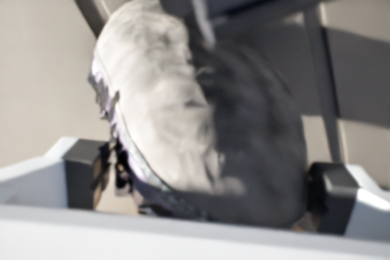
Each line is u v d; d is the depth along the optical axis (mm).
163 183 83
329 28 209
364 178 96
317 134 253
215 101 102
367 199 89
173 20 138
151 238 53
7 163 217
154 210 85
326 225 97
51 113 205
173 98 99
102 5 181
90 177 94
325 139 257
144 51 119
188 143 89
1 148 211
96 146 100
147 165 87
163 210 84
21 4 171
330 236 59
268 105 116
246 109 106
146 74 111
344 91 237
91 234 53
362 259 53
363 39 218
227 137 93
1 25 174
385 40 221
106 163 110
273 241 55
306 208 100
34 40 181
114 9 180
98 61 145
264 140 99
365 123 256
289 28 204
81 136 217
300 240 57
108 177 111
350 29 212
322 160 269
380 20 213
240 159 90
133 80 112
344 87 235
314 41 215
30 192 84
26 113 202
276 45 209
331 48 217
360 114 251
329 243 57
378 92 243
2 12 171
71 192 96
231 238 55
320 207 98
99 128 216
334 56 220
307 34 212
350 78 232
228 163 88
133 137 96
